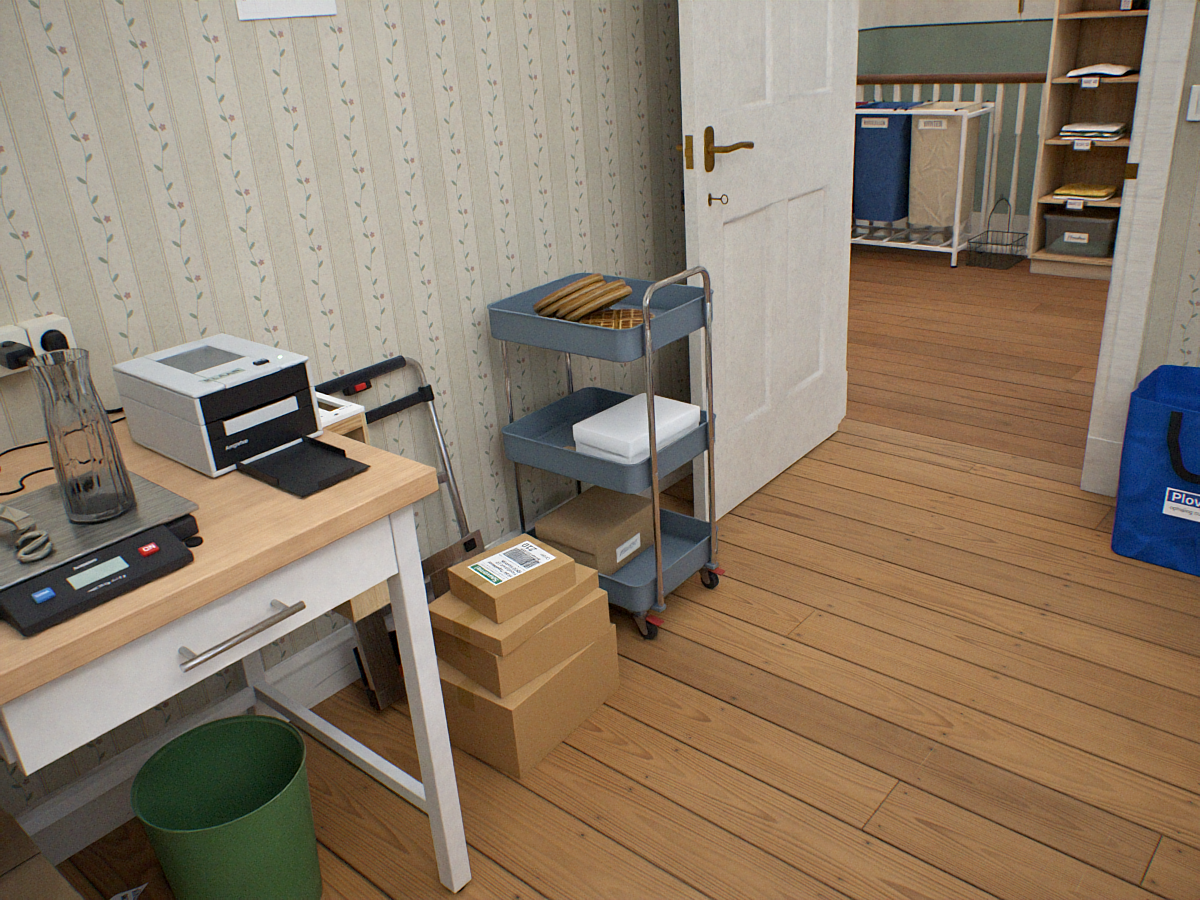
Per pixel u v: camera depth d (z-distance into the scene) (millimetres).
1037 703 2080
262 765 1766
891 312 4659
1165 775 1871
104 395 1740
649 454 2279
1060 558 2592
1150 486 2466
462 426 2411
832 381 3309
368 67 1998
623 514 2518
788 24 2637
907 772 1922
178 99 1726
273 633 1309
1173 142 2482
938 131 5144
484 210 2314
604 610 2092
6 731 1084
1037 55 6006
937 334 4321
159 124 1711
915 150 5261
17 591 1111
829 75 2877
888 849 1753
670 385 3037
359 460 1467
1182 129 2469
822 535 2784
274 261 1933
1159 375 2629
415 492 1404
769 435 3035
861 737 2020
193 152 1766
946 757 1952
